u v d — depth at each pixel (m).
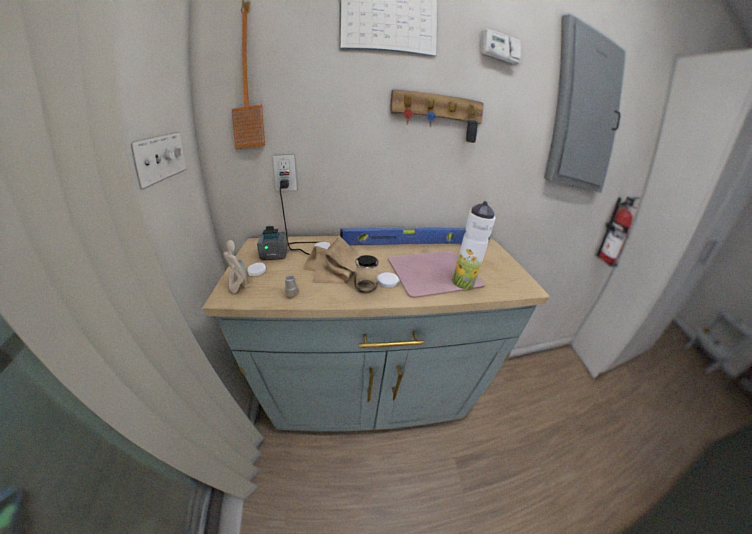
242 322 0.569
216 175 0.714
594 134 0.595
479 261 0.543
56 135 0.158
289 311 0.536
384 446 0.978
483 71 0.566
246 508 0.682
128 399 0.297
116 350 0.305
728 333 0.702
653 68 0.401
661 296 0.704
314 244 0.791
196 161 0.661
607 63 0.426
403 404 0.860
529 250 0.938
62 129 0.163
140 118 0.377
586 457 0.720
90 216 0.252
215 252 0.832
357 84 0.599
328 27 0.496
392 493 0.787
